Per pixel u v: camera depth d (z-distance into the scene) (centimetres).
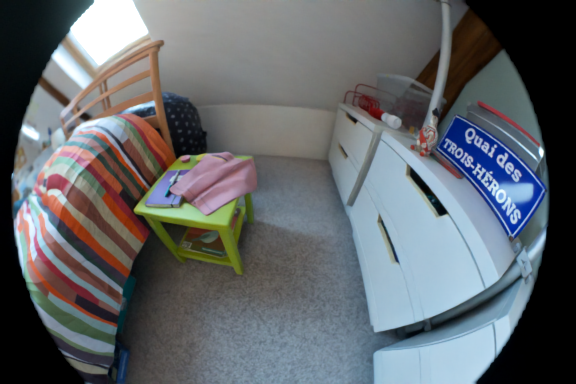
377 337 40.5
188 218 36.9
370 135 56.0
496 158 15.6
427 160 31.6
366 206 58.6
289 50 68.1
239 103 118.9
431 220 25.6
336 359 36.2
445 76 26.1
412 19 24.9
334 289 59.1
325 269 66.4
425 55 41.8
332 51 64.5
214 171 48.3
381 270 42.2
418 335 27.0
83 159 21.3
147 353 26.8
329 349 39.7
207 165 52.0
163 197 39.8
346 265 67.8
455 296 13.6
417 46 39.3
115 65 27.6
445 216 21.4
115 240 29.4
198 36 52.8
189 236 60.8
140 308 40.7
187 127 73.7
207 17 41.5
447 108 45.2
